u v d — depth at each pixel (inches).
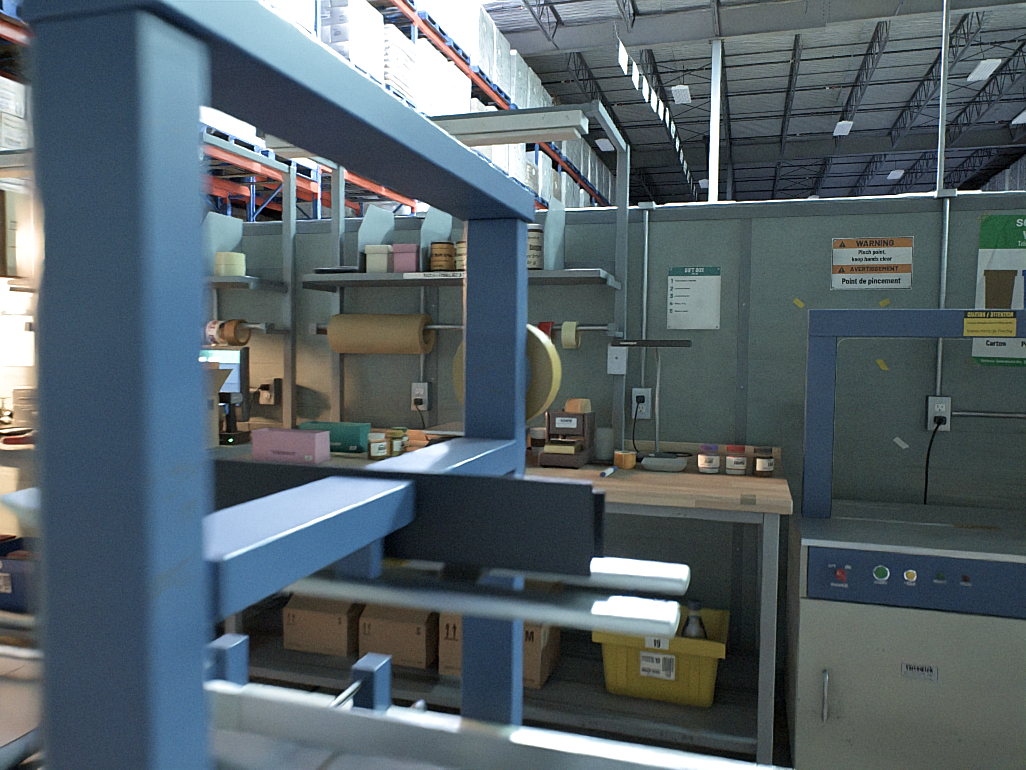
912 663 79.21
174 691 17.37
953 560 77.67
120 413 16.59
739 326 110.01
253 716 39.62
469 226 42.76
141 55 16.03
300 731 38.84
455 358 45.71
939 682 78.56
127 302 16.40
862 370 105.73
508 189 38.78
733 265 110.00
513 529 28.10
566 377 117.85
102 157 16.42
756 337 109.55
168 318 16.88
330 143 26.89
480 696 43.88
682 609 101.43
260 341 133.30
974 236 101.06
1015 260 99.80
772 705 81.16
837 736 81.66
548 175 808.92
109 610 16.93
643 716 89.35
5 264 122.95
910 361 103.95
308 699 46.33
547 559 27.78
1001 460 101.36
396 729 37.26
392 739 37.35
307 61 21.14
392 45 453.12
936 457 103.58
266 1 338.11
